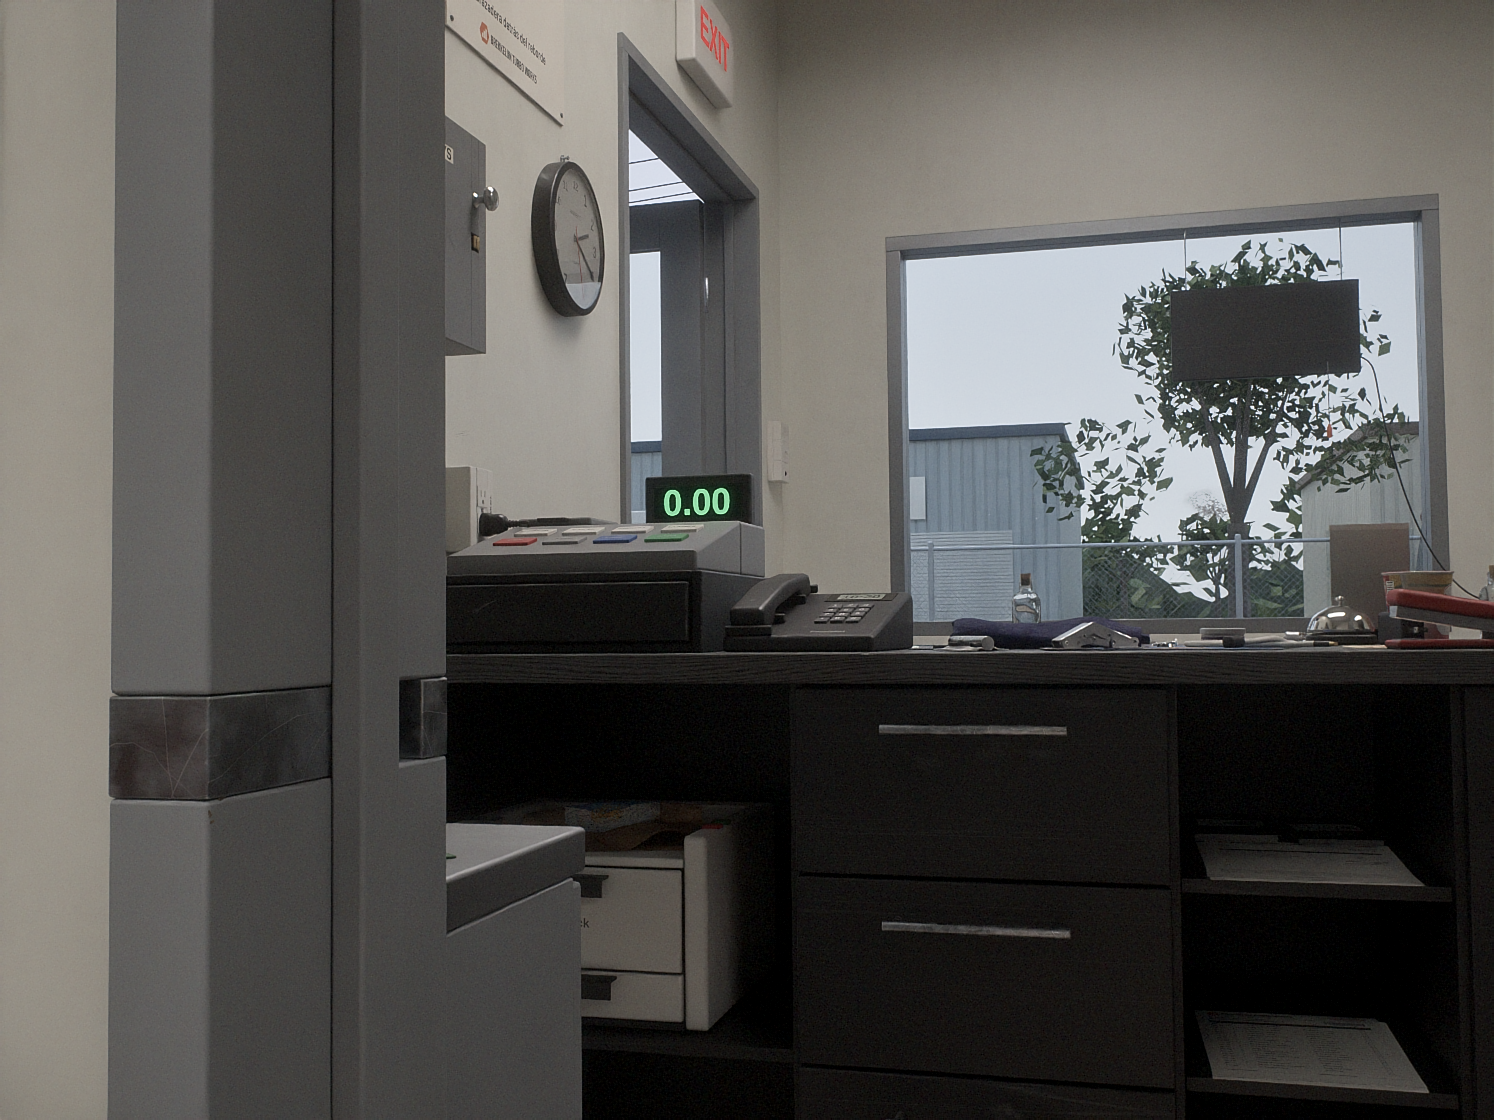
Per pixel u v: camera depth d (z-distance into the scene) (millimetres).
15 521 430
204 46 405
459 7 2147
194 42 406
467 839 778
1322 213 3753
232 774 407
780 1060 1721
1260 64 3807
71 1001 419
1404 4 3721
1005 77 3979
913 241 4028
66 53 431
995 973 1631
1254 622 3758
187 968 395
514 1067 723
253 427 420
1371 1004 1894
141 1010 399
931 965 1650
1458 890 1528
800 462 4088
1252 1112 2060
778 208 4124
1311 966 2047
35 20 435
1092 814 1610
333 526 459
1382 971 2002
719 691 2286
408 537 509
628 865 1813
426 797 518
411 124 517
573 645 1809
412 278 515
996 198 3973
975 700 1648
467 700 2022
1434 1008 1651
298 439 443
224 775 403
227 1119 401
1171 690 1610
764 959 2053
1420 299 3730
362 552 456
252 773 416
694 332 3809
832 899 1682
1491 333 3639
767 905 2076
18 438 431
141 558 404
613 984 1808
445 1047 528
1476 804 1508
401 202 509
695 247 3817
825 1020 1679
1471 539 3633
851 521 4043
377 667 462
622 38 2831
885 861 1668
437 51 538
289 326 439
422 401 521
